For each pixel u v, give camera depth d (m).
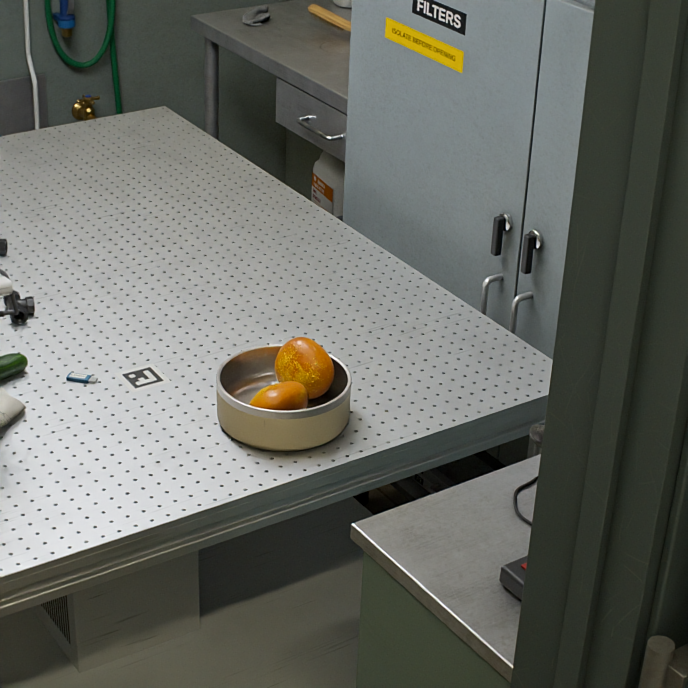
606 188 1.189
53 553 1.961
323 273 2.732
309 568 2.839
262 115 4.551
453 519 1.951
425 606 1.833
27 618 2.664
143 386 2.347
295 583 2.796
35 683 2.513
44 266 2.706
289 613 2.717
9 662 2.556
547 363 2.473
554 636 1.404
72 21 3.934
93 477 2.118
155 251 2.782
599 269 1.221
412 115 2.794
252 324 2.546
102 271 2.699
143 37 4.192
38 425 2.232
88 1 4.042
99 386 2.341
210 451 2.192
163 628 2.611
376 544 1.895
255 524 2.148
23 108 4.062
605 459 1.260
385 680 1.969
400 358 2.465
